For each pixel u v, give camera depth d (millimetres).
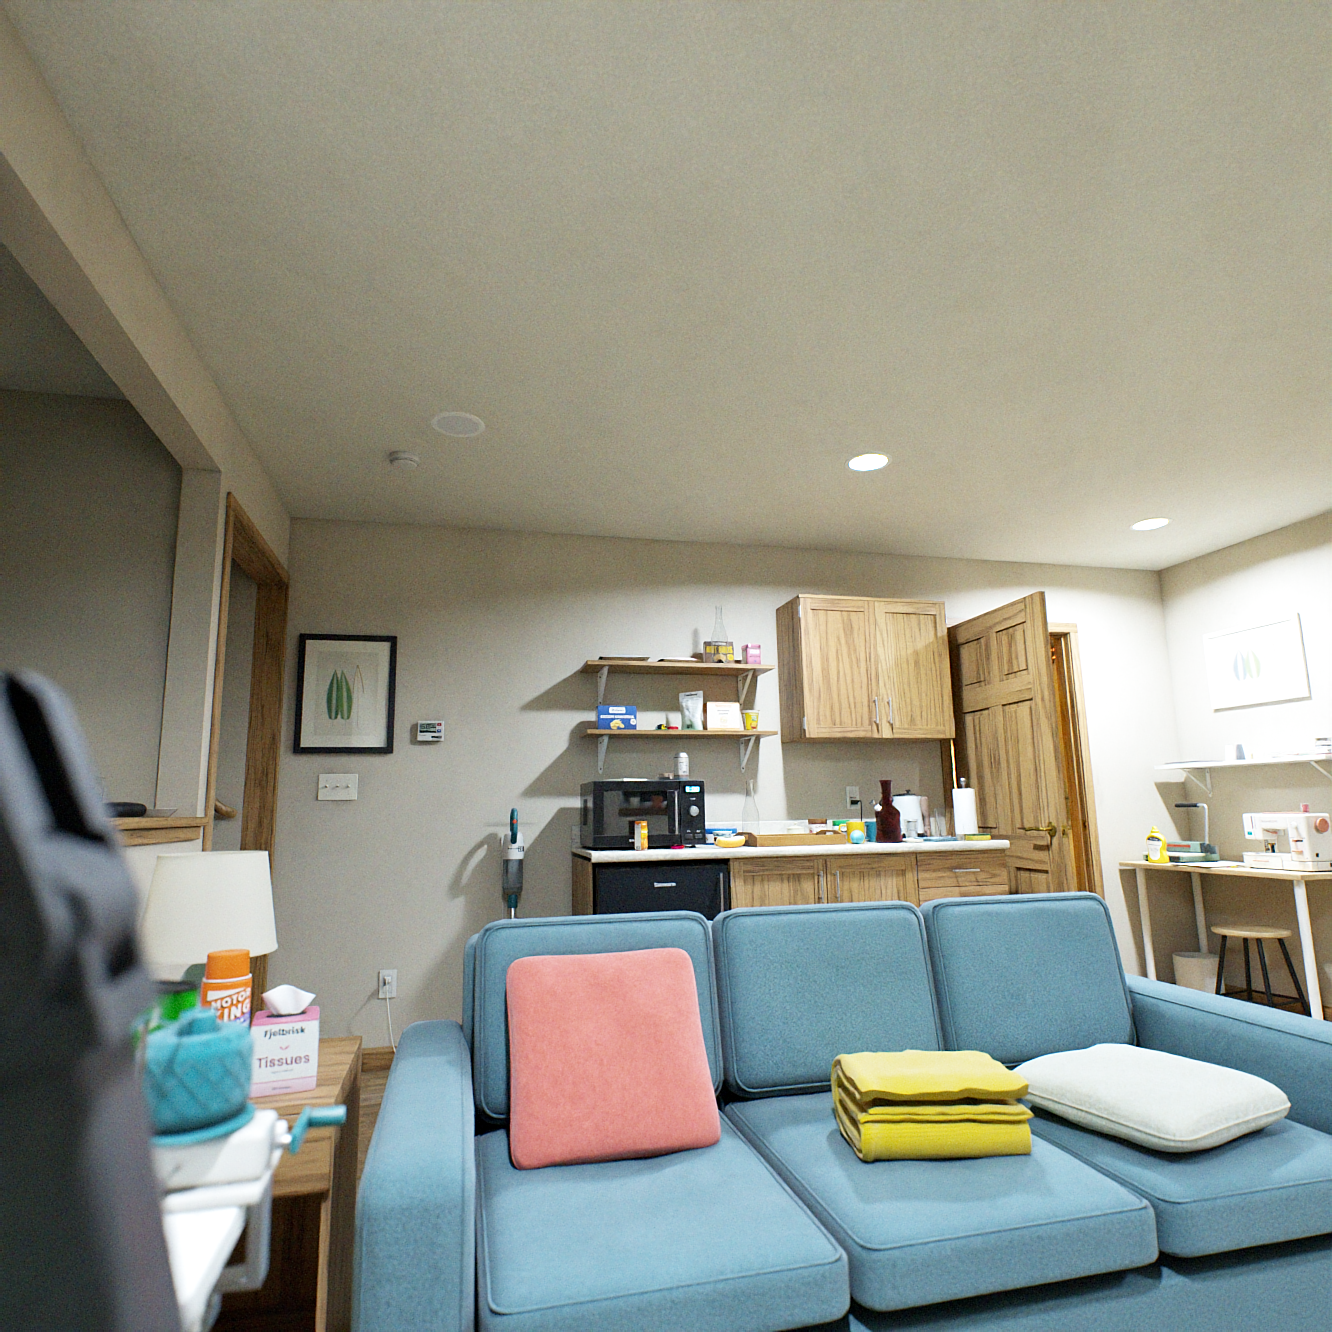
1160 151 1764
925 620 4177
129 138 1682
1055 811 3621
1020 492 3679
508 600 3994
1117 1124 1540
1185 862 4391
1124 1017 2084
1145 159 1785
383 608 3848
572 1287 1155
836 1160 1506
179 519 2667
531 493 3589
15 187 1489
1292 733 4144
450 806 3776
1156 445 3219
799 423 2981
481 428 2963
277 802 3607
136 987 278
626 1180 1475
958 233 2005
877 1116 1492
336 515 3809
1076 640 4723
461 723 3847
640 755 4025
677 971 1775
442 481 3442
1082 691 4677
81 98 1587
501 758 3865
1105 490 3673
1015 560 4704
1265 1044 1784
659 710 4084
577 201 1878
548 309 2279
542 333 2392
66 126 1632
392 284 2159
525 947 1806
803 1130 1662
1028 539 4334
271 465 3255
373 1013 3562
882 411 2902
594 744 3980
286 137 1686
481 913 3733
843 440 3125
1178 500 3812
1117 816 4614
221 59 1510
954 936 2047
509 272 2120
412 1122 1285
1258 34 1498
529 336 2406
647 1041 1649
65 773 312
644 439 3087
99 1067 253
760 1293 1184
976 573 4653
